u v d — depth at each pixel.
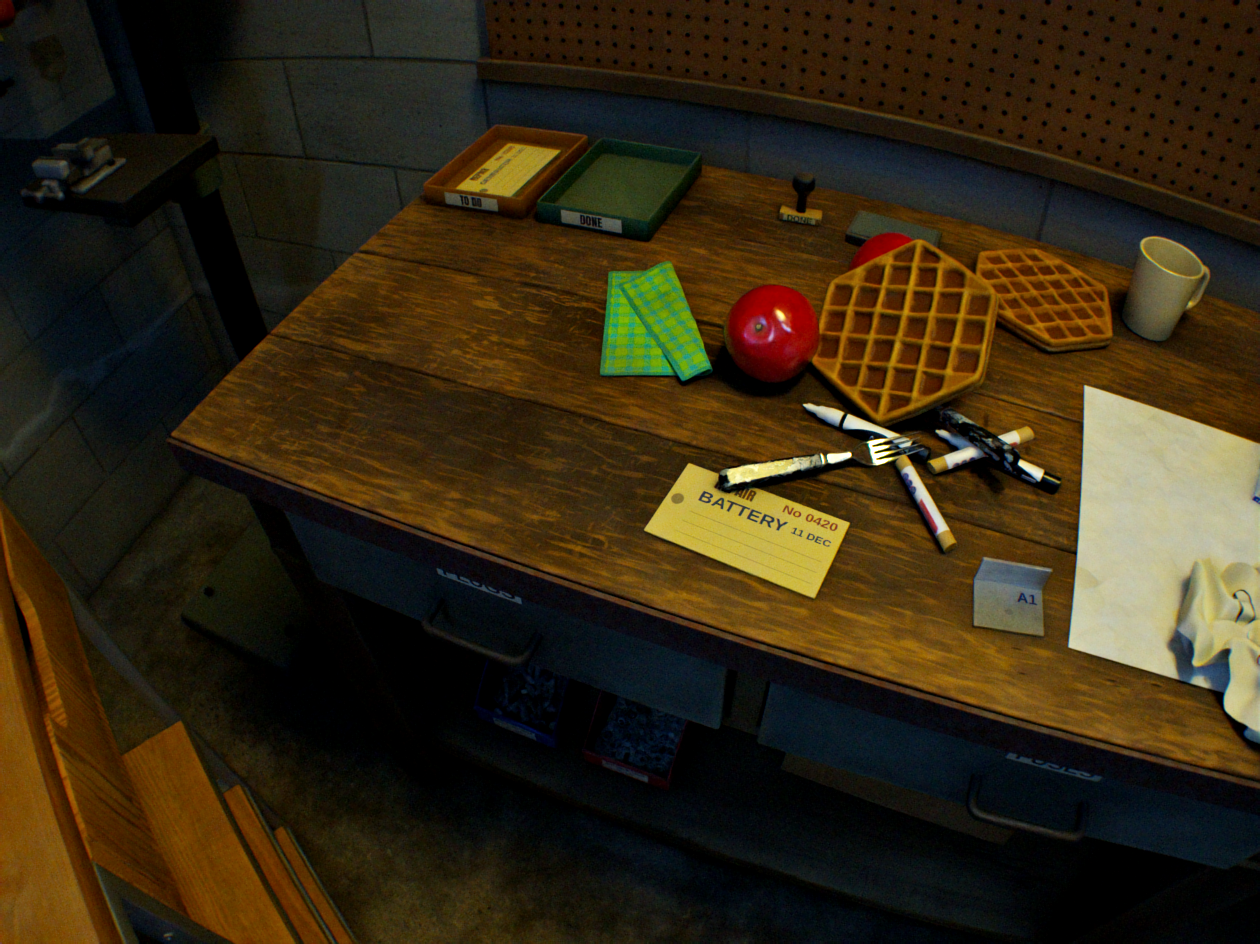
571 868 1.356
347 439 0.783
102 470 1.711
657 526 0.698
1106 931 0.892
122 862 0.504
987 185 0.983
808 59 0.949
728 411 0.792
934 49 0.873
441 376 0.840
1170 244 0.830
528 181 1.085
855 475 0.733
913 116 0.946
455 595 0.812
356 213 1.461
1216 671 0.571
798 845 1.192
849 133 1.015
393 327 0.898
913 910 1.107
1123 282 0.938
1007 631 0.615
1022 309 0.863
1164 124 0.802
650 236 0.989
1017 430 0.718
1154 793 0.599
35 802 0.443
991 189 0.984
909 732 0.670
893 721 0.668
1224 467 0.720
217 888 0.877
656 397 0.807
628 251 0.980
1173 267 0.842
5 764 0.459
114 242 1.566
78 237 1.469
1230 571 0.617
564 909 1.306
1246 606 0.585
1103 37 0.768
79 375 1.579
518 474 0.745
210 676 1.616
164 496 1.930
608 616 0.673
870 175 1.045
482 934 1.275
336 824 1.407
